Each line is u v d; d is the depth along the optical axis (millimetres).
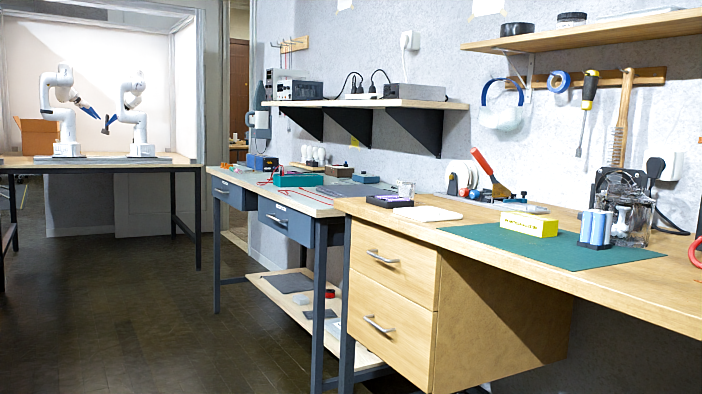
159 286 3191
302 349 2410
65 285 3144
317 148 2745
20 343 2363
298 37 3009
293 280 2749
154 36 4078
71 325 2576
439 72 1964
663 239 1115
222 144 4639
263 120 3440
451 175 1561
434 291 1156
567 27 1316
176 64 4082
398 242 1267
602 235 981
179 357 2285
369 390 2072
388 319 1320
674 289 767
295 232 1755
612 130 1373
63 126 3046
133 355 2287
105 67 3950
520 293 1303
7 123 3680
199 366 2211
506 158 1694
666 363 1279
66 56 3819
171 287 3181
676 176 1220
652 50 1275
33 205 5588
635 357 1347
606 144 1389
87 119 3947
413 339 1230
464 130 1860
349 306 1494
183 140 3958
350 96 2397
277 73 2674
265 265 3673
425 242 1174
